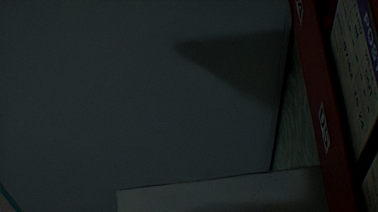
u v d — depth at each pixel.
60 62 0.892
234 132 1.137
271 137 1.171
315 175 0.698
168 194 0.696
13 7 0.778
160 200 0.694
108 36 0.852
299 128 0.930
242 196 0.693
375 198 0.418
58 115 1.020
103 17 0.815
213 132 1.129
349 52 0.442
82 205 1.365
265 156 1.241
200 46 0.895
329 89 0.486
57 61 0.889
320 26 0.498
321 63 0.503
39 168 1.184
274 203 0.689
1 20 0.797
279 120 1.117
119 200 0.696
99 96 0.983
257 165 1.275
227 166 1.264
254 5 0.826
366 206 0.443
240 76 0.975
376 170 0.409
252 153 1.223
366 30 0.396
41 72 0.909
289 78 0.965
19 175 1.202
